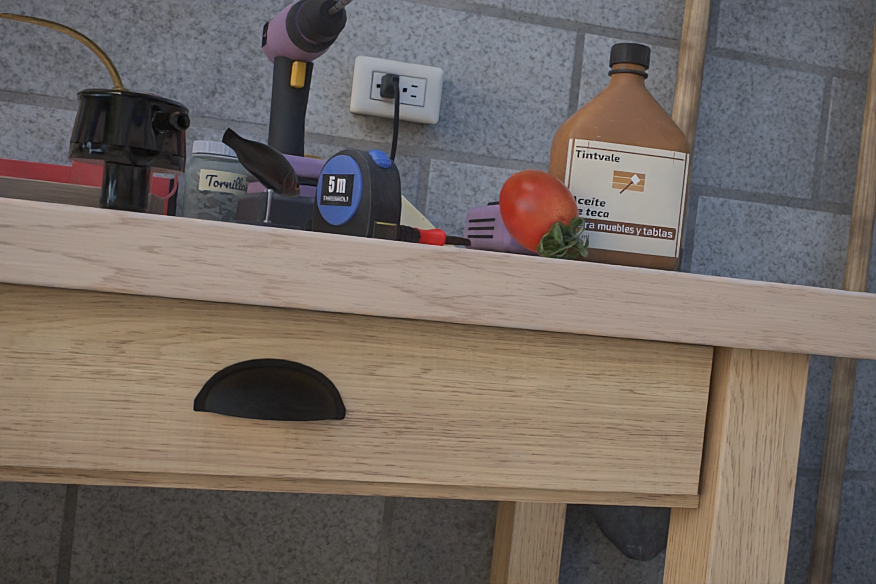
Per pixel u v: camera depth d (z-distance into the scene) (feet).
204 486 2.062
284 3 3.778
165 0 3.657
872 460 4.568
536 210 2.164
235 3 3.724
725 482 2.296
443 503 4.027
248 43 3.744
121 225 1.779
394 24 3.888
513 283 1.981
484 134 4.006
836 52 4.424
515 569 3.741
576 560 4.195
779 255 4.392
